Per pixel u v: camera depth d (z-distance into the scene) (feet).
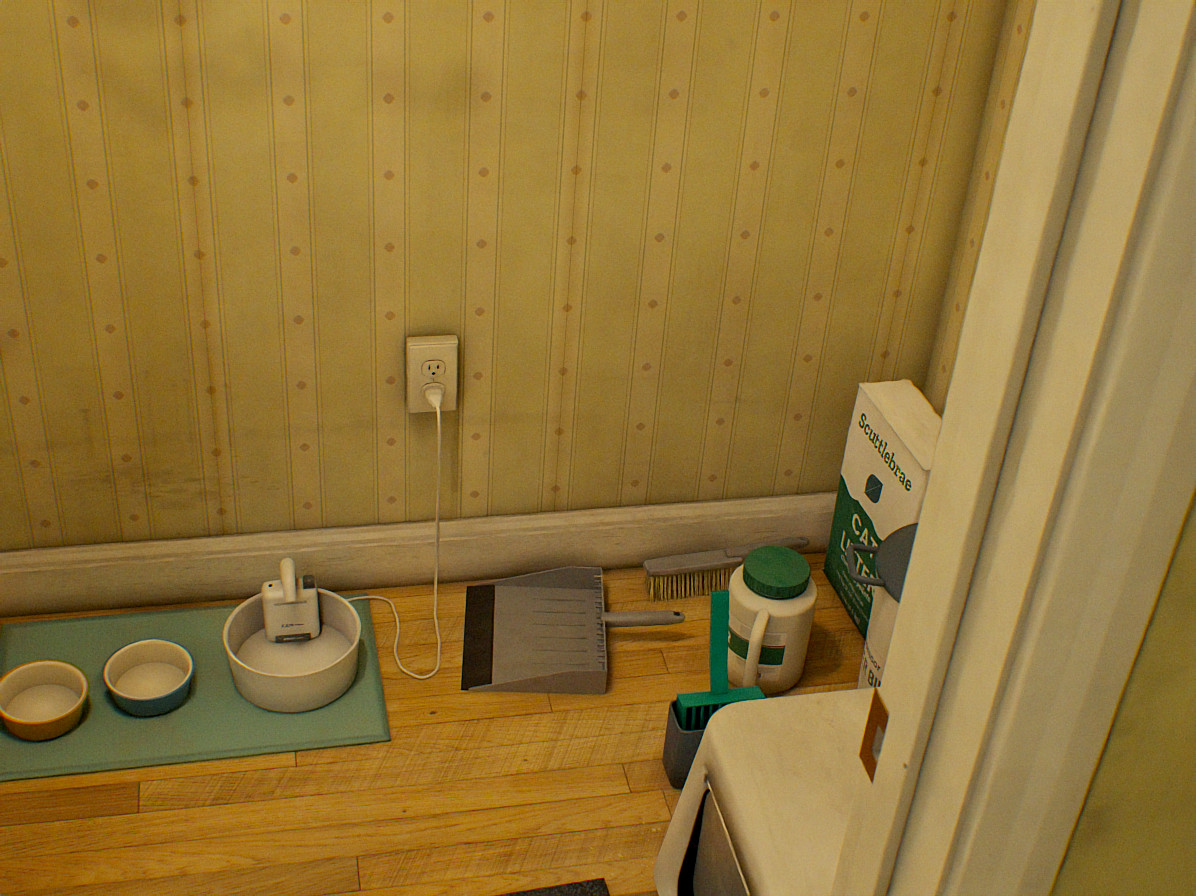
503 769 7.167
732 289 7.609
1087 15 2.135
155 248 6.851
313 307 7.186
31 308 6.889
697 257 7.463
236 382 7.328
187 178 6.696
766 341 7.830
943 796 2.871
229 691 7.446
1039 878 2.881
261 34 6.403
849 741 5.566
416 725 7.367
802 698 5.735
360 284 7.169
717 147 7.146
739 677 7.676
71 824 6.711
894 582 6.547
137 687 7.378
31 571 7.645
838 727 5.622
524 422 7.807
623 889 6.638
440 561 8.148
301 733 7.243
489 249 7.204
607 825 6.930
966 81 7.215
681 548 8.445
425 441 7.748
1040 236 2.312
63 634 7.680
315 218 6.931
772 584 7.374
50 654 7.560
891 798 3.028
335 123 6.695
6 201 6.581
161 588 7.871
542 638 7.913
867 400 7.805
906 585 2.984
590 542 8.286
